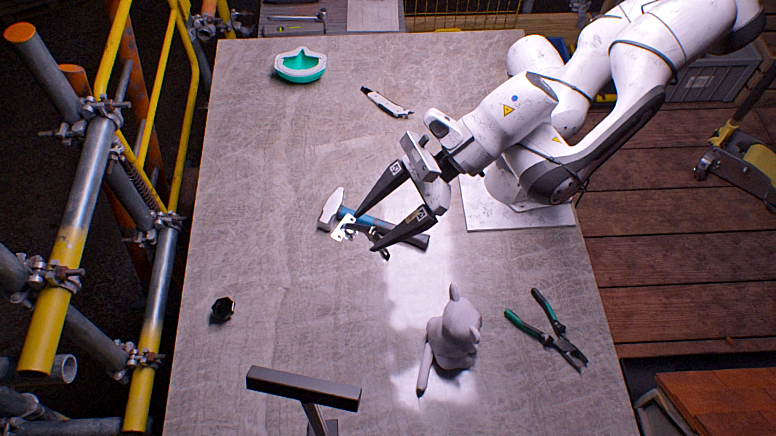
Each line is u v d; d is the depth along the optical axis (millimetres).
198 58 2050
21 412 1305
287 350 1220
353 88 1637
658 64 858
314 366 1202
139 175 1453
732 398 1533
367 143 1528
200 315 1261
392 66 1687
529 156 898
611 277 2269
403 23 2316
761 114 2746
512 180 1349
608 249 2338
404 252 1351
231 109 1589
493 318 1264
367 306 1276
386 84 1647
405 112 1559
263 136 1538
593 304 1285
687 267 2297
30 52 999
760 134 2678
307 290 1296
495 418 1149
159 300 1406
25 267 942
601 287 2256
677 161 2587
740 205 2461
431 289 1300
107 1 1611
